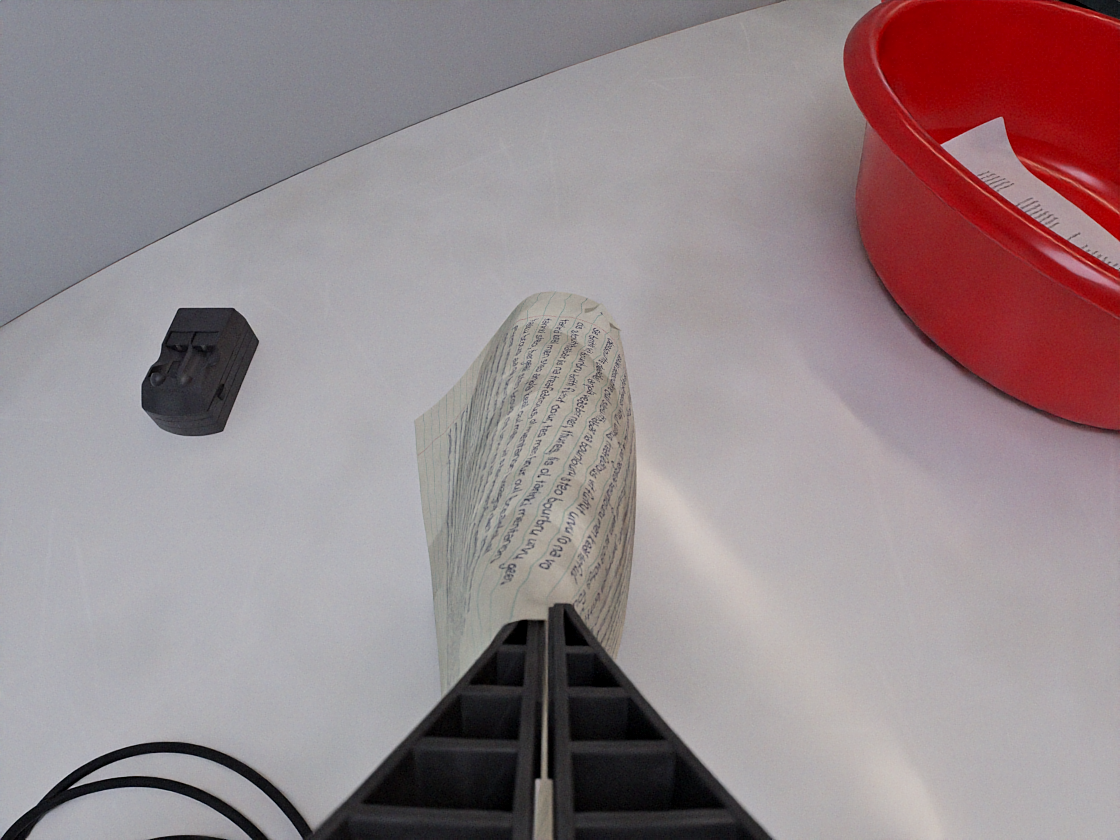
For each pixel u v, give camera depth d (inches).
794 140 21.19
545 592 5.95
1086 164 19.38
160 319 17.74
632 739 4.10
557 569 6.33
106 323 17.80
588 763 3.54
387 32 19.32
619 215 19.20
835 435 14.82
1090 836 9.73
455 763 3.53
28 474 15.01
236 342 15.87
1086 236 18.27
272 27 17.16
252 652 12.53
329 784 11.14
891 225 15.15
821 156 20.68
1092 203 19.34
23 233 16.69
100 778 11.05
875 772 10.87
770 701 11.72
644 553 13.47
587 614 6.80
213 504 14.41
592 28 23.50
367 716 11.83
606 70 24.01
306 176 21.04
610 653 8.85
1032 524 13.33
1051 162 20.01
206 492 14.59
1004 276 12.36
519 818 2.93
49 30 13.57
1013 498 13.70
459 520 11.28
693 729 11.53
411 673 12.27
